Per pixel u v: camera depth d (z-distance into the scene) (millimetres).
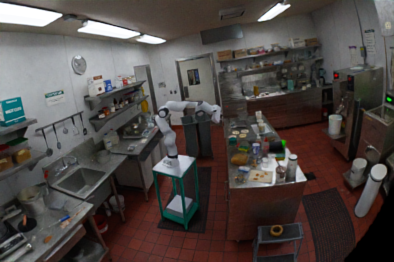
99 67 3013
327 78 2866
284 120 3202
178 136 4576
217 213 1767
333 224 689
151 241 1564
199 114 1704
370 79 1143
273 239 827
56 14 1546
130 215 2074
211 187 2314
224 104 3823
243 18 3284
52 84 2071
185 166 1750
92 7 1592
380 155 567
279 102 3236
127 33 2769
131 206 2265
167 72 5052
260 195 1092
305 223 999
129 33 2819
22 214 1166
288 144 2664
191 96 4926
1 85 1476
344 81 1524
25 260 662
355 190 818
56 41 2220
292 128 3162
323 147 2045
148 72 5215
